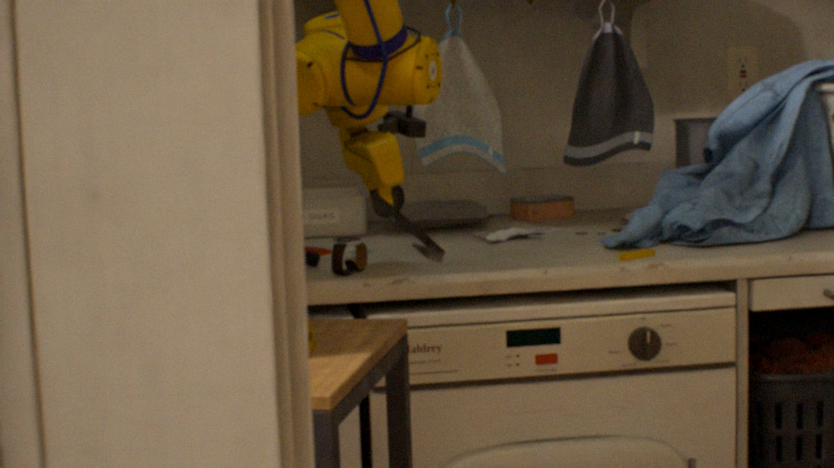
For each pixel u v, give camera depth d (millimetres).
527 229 2939
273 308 663
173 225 634
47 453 639
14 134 615
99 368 637
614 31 2849
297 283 701
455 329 2472
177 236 634
